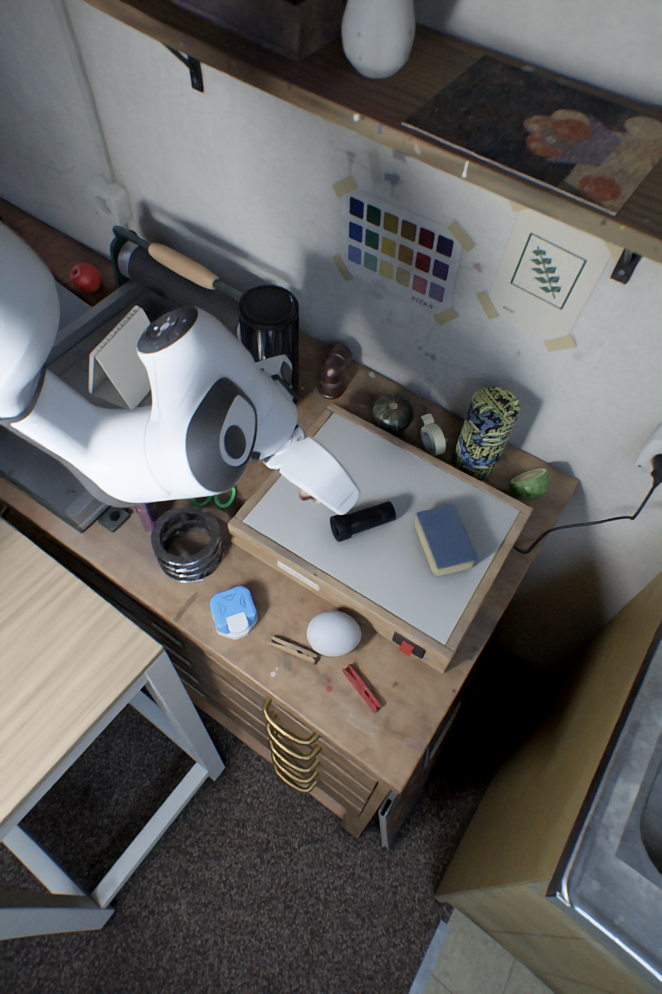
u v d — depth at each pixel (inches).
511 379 41.92
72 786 62.78
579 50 27.68
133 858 55.20
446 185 35.21
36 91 50.04
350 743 34.47
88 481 25.59
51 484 40.54
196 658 45.19
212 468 23.70
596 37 27.10
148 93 43.36
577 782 35.78
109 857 59.87
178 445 23.28
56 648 34.88
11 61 49.46
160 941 56.88
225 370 25.07
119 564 39.27
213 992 55.35
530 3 27.63
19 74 49.90
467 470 43.33
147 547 39.97
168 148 45.76
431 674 36.66
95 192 51.63
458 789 64.38
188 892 58.74
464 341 41.99
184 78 40.73
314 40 28.08
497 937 52.75
